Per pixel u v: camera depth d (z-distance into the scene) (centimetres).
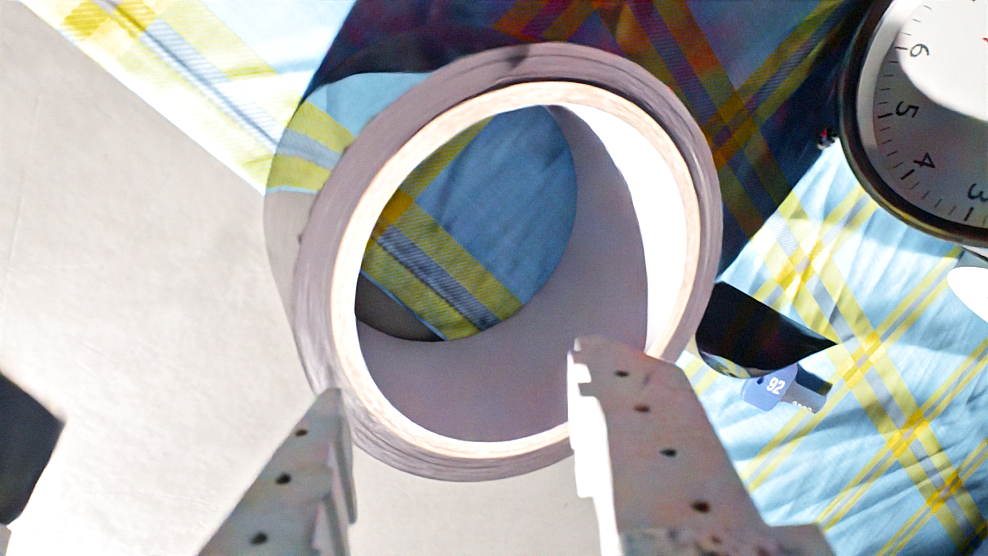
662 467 8.2
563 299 19.5
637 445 8.6
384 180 12.0
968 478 36.9
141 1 13.8
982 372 33.3
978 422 35.0
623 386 10.0
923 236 27.3
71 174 14.5
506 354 18.9
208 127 15.2
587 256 19.3
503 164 18.5
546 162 19.0
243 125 15.5
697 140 14.6
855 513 33.4
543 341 18.9
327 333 12.7
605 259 18.6
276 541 7.6
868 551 35.4
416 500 21.8
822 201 24.2
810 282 25.6
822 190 24.0
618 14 18.2
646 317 16.7
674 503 7.6
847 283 26.5
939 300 29.5
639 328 16.8
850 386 29.2
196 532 19.0
